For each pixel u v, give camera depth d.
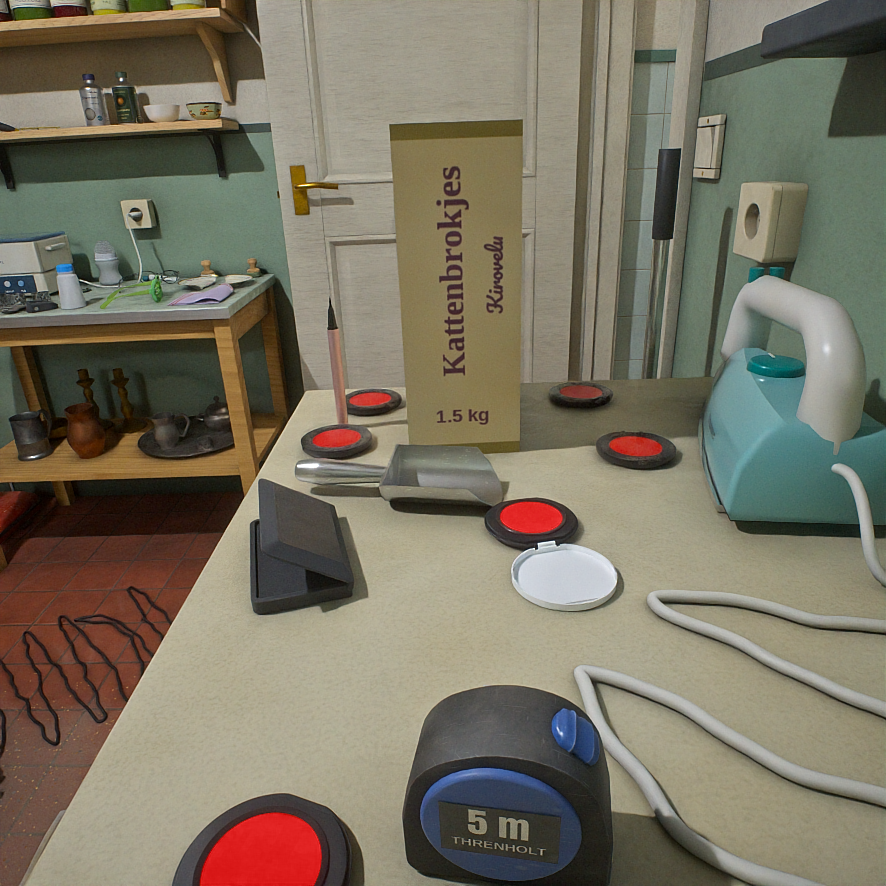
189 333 1.652
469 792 0.203
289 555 0.364
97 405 2.118
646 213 1.989
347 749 0.283
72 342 1.659
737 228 0.764
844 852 0.231
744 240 0.747
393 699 0.308
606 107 1.798
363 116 1.748
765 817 0.245
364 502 0.488
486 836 0.210
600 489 0.493
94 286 1.969
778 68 0.723
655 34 1.792
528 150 1.798
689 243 1.017
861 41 0.498
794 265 0.710
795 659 0.322
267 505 0.404
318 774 0.271
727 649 0.330
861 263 0.593
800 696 0.300
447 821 0.210
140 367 2.184
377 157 1.791
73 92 1.843
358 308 1.960
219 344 1.651
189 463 1.854
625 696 0.305
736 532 0.431
